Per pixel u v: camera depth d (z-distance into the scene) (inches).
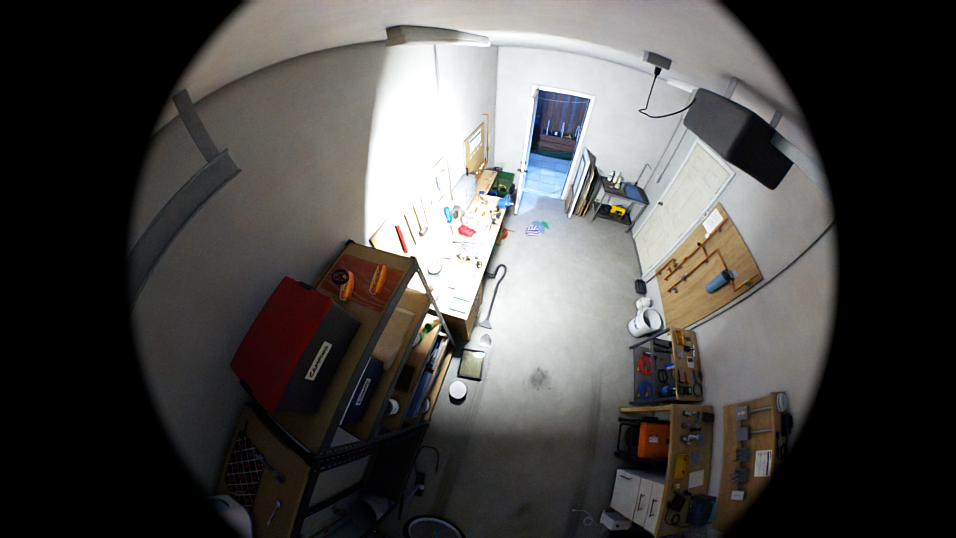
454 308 69.90
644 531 36.89
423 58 42.95
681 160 87.65
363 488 57.29
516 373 88.93
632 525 41.90
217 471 10.82
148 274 4.49
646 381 78.55
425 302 48.81
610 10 8.35
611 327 100.28
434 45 43.99
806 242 20.12
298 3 4.01
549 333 99.81
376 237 49.05
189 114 4.90
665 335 84.15
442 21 19.20
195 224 12.48
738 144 10.70
